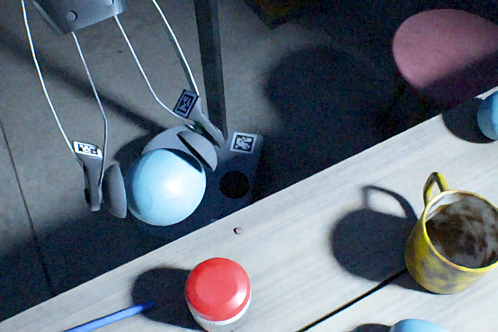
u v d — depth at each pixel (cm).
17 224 136.2
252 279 52.1
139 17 181.3
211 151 37.0
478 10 184.4
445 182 50.2
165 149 38.0
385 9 183.8
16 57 170.8
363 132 153.3
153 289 51.5
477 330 49.2
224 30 177.4
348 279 52.1
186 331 49.2
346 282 51.9
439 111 157.8
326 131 153.4
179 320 49.8
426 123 63.1
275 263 53.1
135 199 35.6
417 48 109.3
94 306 50.5
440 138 61.9
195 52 171.5
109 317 49.1
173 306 50.6
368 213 56.3
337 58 170.0
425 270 48.5
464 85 103.5
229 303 44.6
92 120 155.8
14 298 124.9
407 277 52.3
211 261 47.0
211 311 44.4
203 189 38.9
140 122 155.3
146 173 35.6
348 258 53.4
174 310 50.3
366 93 161.7
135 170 36.2
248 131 153.4
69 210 138.7
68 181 143.8
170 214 36.3
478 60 107.5
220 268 46.3
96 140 151.6
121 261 130.6
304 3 183.9
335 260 53.3
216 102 117.0
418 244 47.9
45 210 138.6
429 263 47.1
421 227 46.8
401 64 106.5
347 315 50.1
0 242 133.3
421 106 110.6
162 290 51.5
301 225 55.5
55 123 155.2
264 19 179.9
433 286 49.7
